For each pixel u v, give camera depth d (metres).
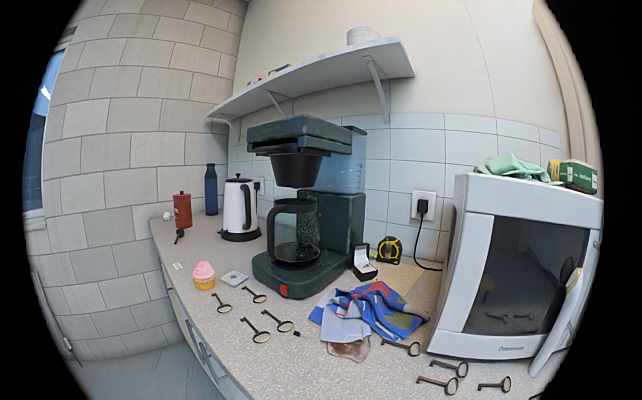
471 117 0.445
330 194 0.561
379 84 0.559
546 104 0.212
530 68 0.225
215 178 1.108
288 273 0.437
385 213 0.674
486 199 0.168
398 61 0.479
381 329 0.305
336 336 0.294
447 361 0.189
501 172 0.222
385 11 0.561
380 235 0.691
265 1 1.025
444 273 0.356
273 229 0.407
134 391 0.350
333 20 0.719
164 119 0.917
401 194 0.632
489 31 0.307
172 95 0.926
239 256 0.611
